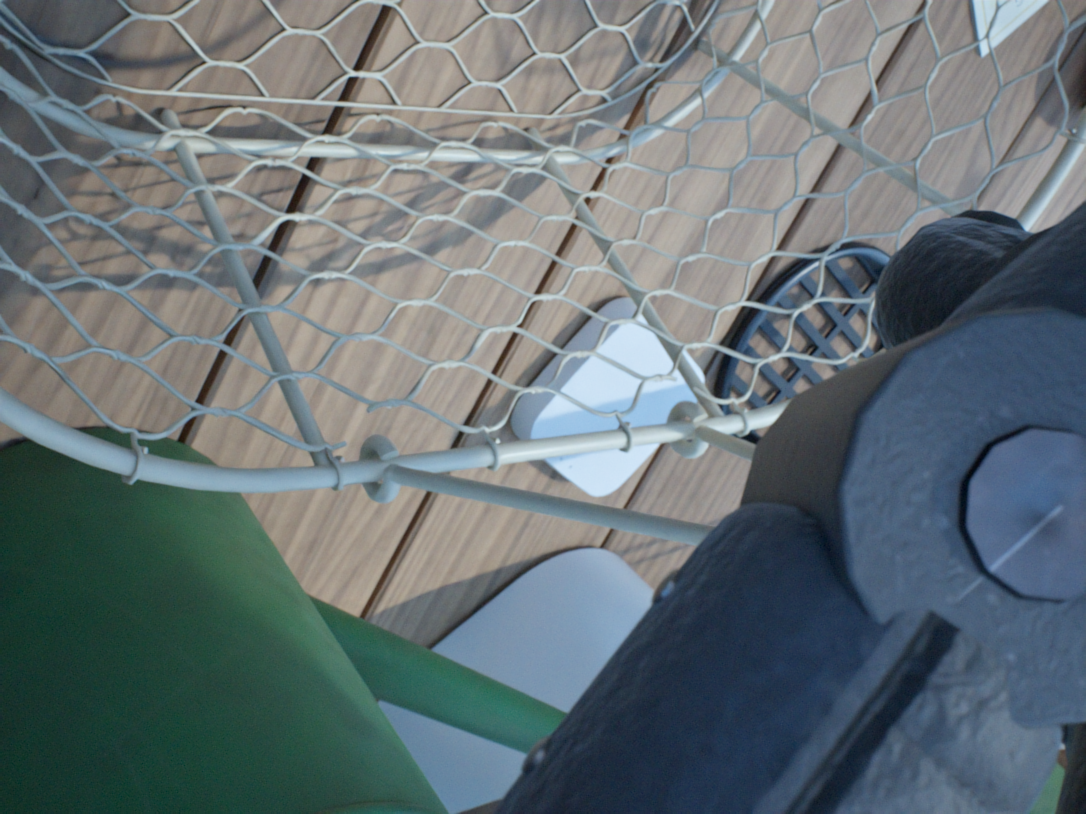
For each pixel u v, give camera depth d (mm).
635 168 393
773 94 400
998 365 57
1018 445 56
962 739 55
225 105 335
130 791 267
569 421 453
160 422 375
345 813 266
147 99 322
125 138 310
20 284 329
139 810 263
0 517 330
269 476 259
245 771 270
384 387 415
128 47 313
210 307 364
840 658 55
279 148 335
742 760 55
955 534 56
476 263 410
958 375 57
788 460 66
